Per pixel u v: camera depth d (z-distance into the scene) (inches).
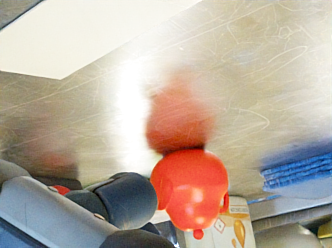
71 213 5.11
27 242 4.99
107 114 21.18
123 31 15.52
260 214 43.99
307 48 18.69
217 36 16.90
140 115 21.82
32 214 5.07
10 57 15.83
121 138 23.91
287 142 28.53
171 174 25.86
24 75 17.20
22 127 21.00
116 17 14.79
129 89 19.41
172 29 16.07
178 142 25.67
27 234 5.00
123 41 16.03
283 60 19.26
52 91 18.56
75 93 18.99
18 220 5.06
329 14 16.77
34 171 26.17
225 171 26.62
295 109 24.10
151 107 21.25
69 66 16.90
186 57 17.85
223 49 17.76
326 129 27.55
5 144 22.34
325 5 16.23
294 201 43.30
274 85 21.21
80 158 25.50
